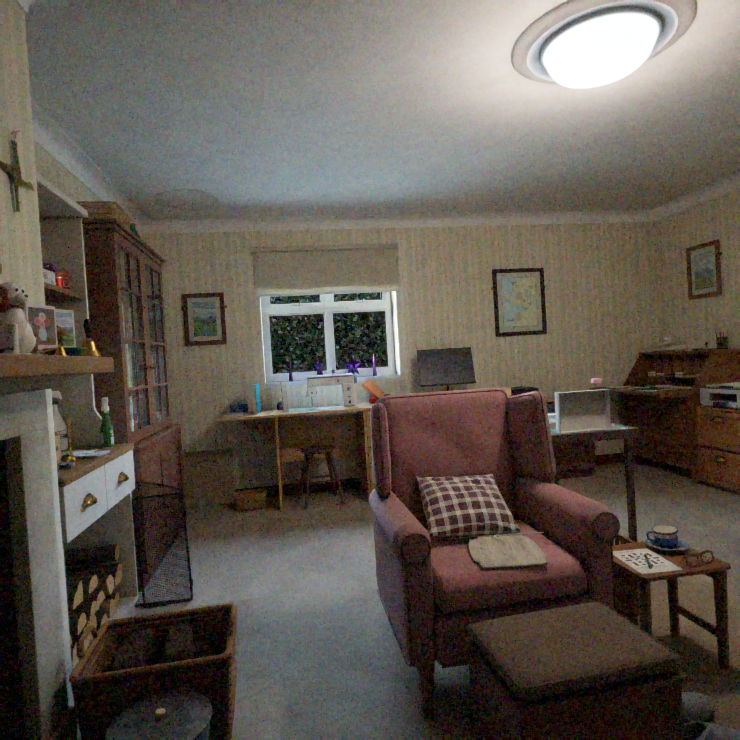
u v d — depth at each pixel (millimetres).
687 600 2371
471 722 1673
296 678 1964
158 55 2142
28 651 1430
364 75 2387
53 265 2280
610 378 5176
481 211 4818
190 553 3369
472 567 1751
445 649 1672
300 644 2199
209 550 3403
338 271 4753
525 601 1724
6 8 1589
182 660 1642
